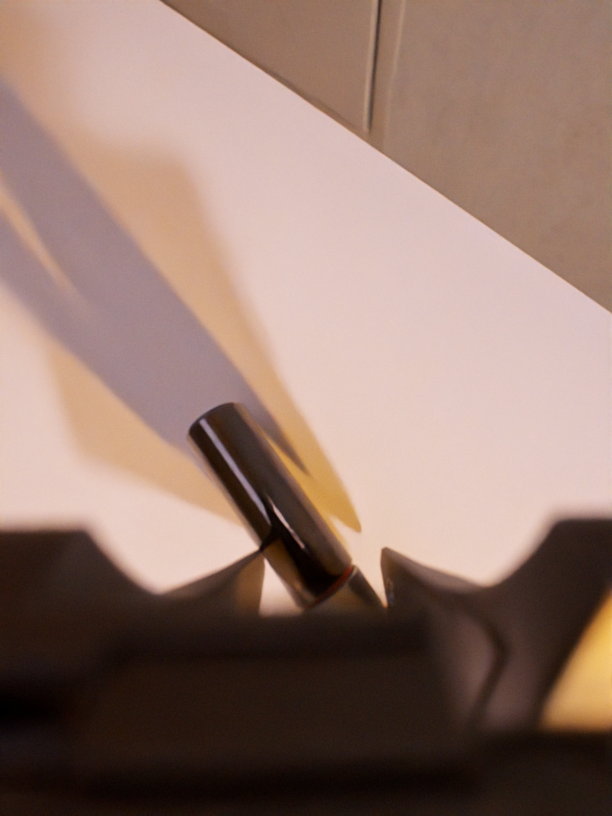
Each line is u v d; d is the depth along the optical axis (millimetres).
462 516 161
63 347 186
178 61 217
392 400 172
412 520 162
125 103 213
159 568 164
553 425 166
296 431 172
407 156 674
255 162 201
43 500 172
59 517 171
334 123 203
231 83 212
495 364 173
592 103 427
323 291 184
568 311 176
